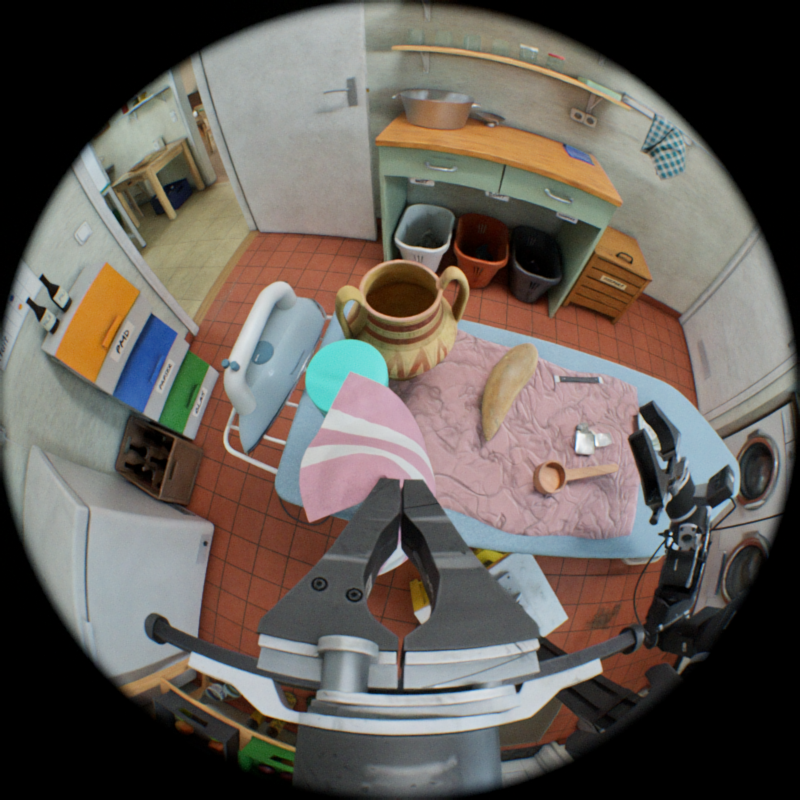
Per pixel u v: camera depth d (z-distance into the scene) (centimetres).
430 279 37.5
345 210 162.3
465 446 47.1
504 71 70.3
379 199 167.9
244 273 176.5
